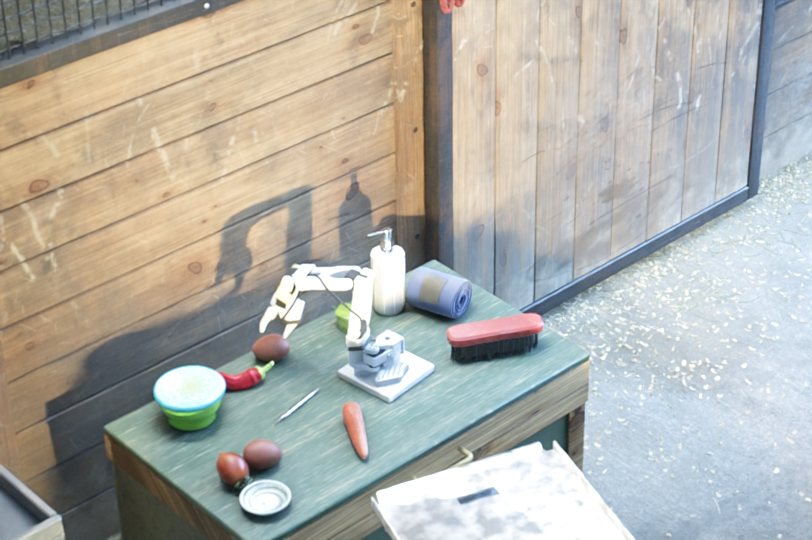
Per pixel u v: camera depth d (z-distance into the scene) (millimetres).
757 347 5088
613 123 5029
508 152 4758
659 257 5448
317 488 3705
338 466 3764
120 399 4234
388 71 4457
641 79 5045
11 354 3961
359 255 4629
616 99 5000
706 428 4787
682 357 5040
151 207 4091
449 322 4192
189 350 4333
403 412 3916
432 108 4508
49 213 3893
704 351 5066
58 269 3965
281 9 4139
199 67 4033
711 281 5351
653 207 5314
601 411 4833
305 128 4331
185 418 3807
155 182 4067
